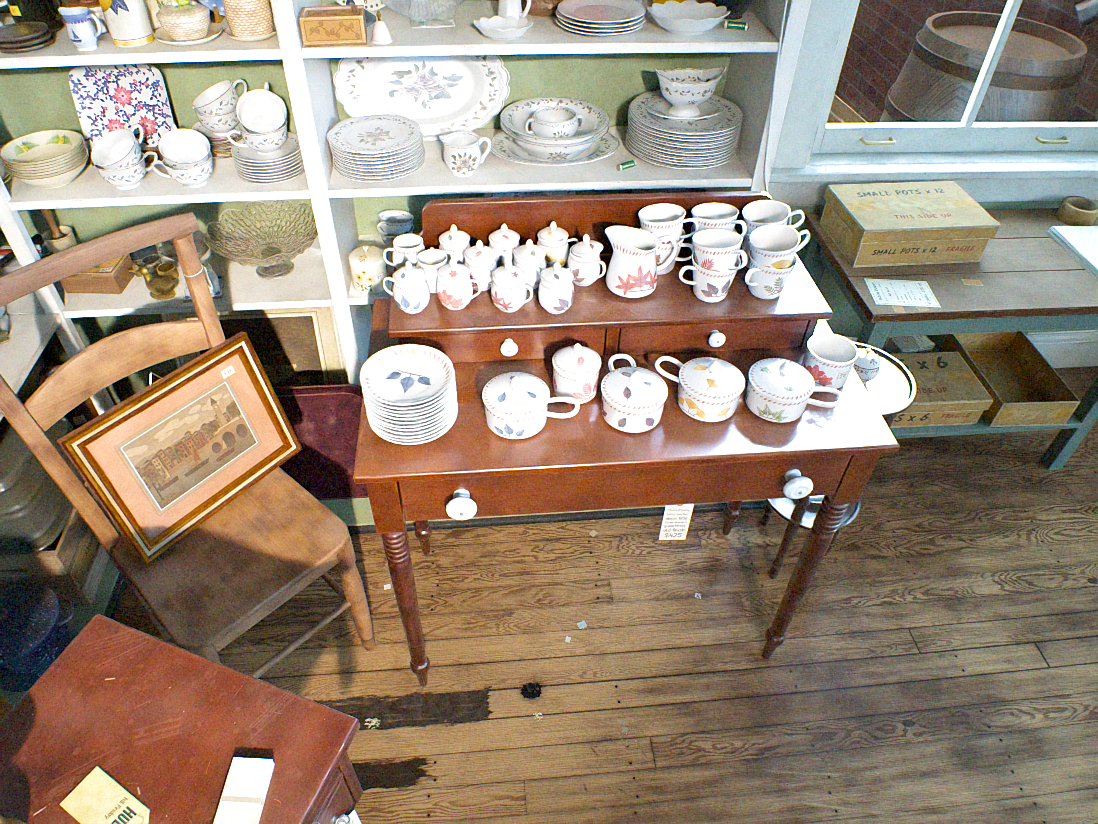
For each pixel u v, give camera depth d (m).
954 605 1.844
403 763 1.550
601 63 1.713
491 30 1.383
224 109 1.584
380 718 1.618
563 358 1.219
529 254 1.290
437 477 1.148
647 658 1.732
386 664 1.709
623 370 1.228
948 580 1.897
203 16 1.352
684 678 1.697
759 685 1.687
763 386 1.206
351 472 1.979
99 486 1.284
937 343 2.285
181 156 1.563
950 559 1.945
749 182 1.637
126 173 1.513
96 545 1.818
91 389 1.311
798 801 1.506
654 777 1.538
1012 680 1.700
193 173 1.520
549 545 1.959
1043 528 2.023
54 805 0.811
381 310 1.438
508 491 1.212
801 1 1.384
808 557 1.445
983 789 1.524
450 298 1.259
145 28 1.359
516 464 1.156
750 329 1.333
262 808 0.815
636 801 1.503
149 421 1.343
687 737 1.599
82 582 1.758
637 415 1.174
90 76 1.570
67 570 1.699
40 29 1.343
